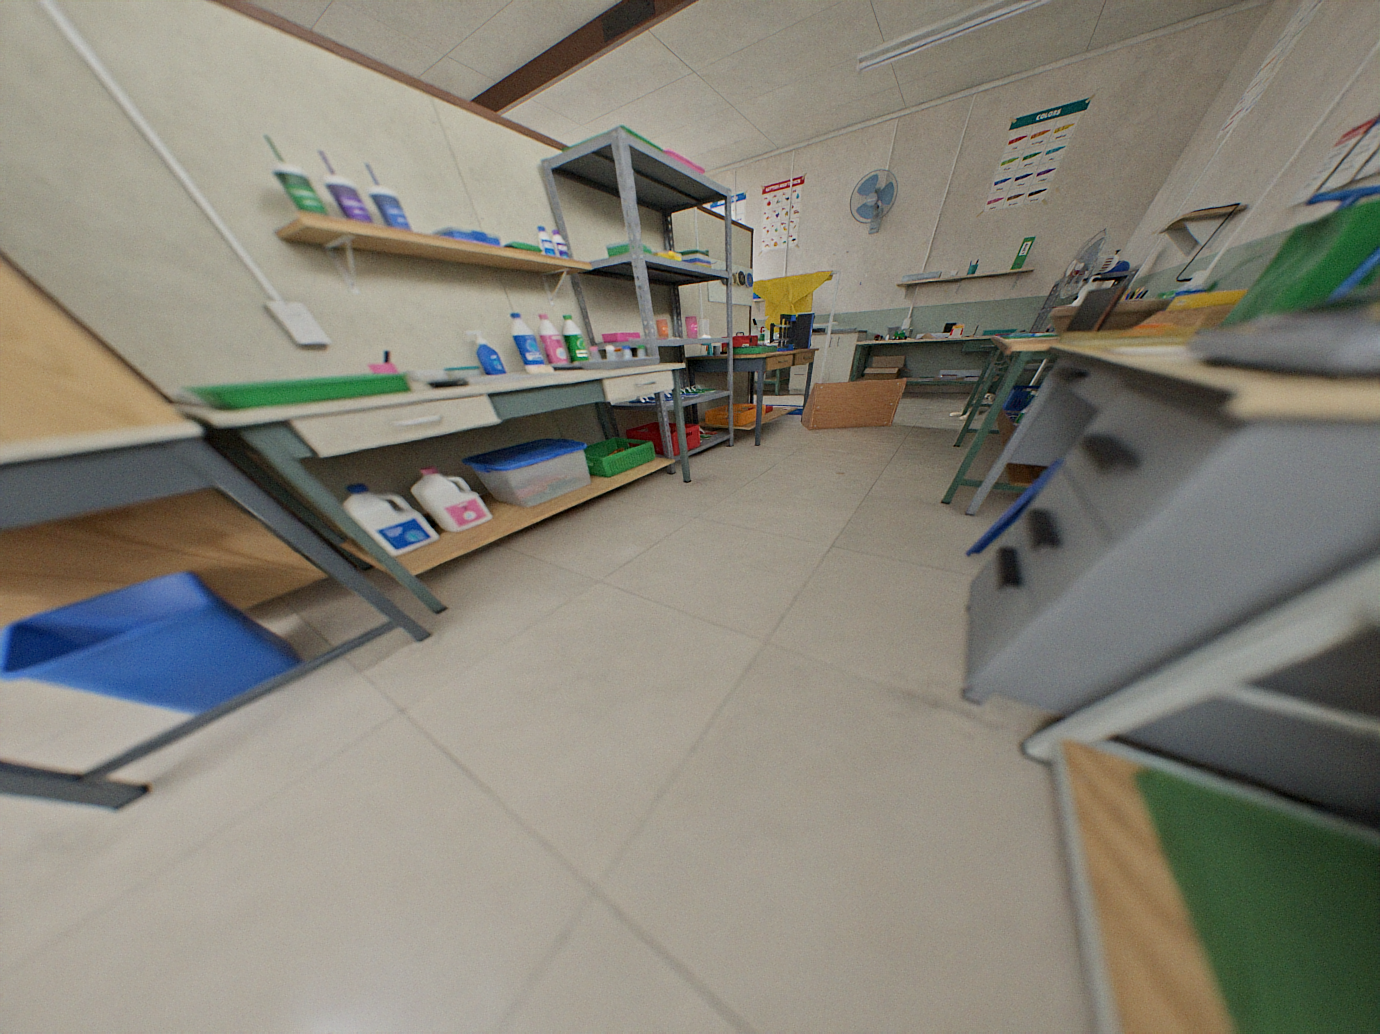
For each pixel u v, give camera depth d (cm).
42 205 69.1
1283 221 132.3
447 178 114.6
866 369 422.3
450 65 243.5
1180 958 35.4
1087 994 40.1
